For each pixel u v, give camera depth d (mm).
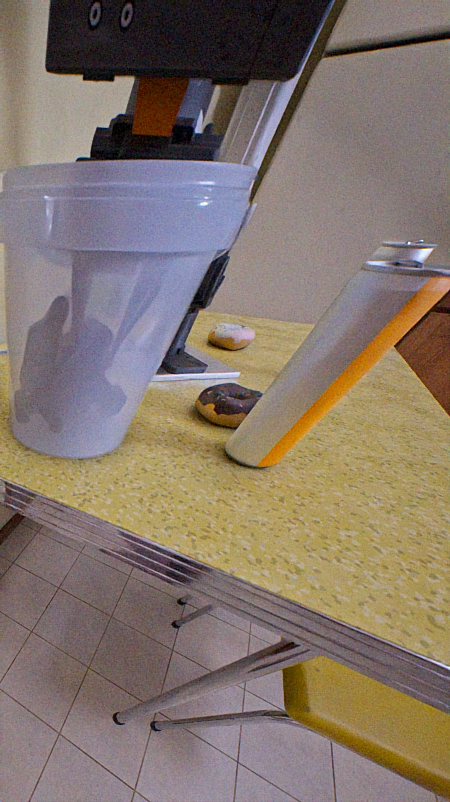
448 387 1122
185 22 116
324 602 197
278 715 458
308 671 432
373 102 801
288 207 982
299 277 1065
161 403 403
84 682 848
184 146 155
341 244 973
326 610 193
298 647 303
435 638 181
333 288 1039
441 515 256
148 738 759
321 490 278
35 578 1089
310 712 398
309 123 869
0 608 1005
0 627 959
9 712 796
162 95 145
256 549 228
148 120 154
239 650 914
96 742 752
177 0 114
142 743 752
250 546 230
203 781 702
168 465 304
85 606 1012
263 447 280
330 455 319
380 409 395
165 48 122
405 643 179
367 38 755
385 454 321
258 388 441
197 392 429
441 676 174
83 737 759
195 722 621
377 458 315
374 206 898
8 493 298
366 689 414
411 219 879
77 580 1084
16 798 679
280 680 856
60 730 769
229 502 265
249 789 693
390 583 208
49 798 680
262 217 1024
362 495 273
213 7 112
